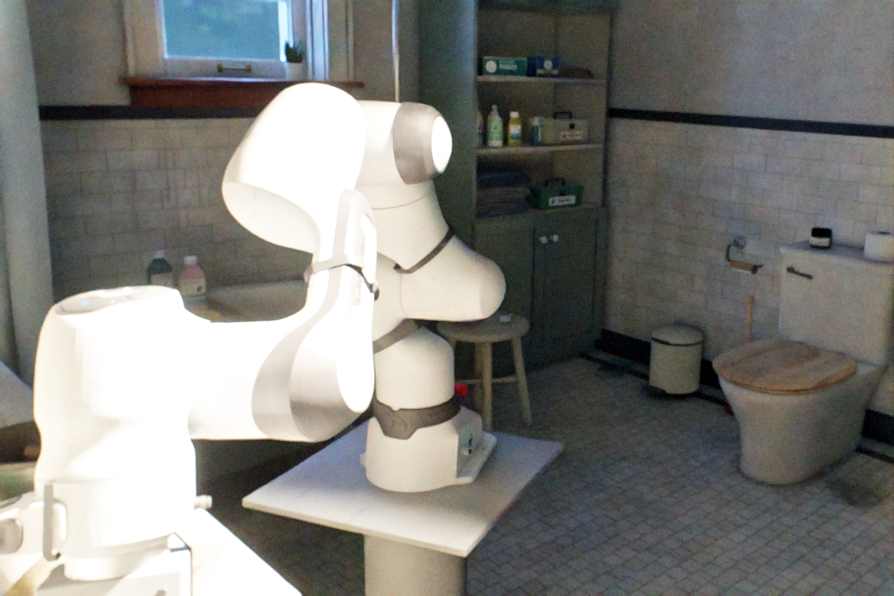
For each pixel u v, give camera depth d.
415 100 3.413
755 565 2.254
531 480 1.257
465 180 3.273
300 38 3.132
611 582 2.158
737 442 3.016
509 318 2.978
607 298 3.905
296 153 0.751
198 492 2.547
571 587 2.132
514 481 1.247
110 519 0.508
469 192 3.266
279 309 2.978
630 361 3.841
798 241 3.176
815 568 2.248
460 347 3.445
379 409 1.209
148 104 2.689
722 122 3.329
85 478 0.508
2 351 1.757
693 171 3.468
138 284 2.778
